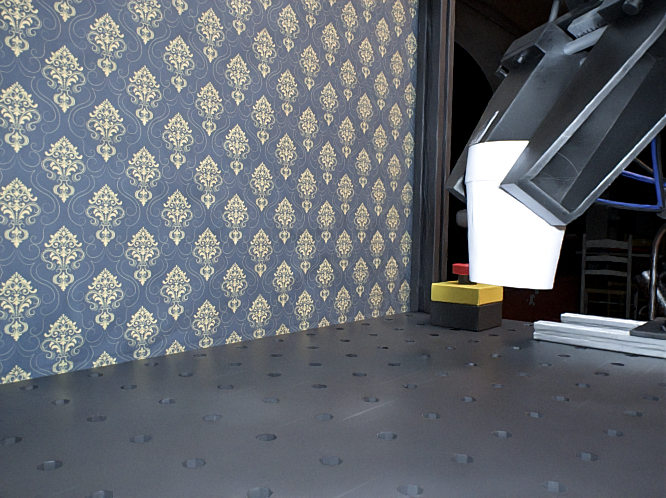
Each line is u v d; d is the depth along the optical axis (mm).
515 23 4214
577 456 334
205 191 581
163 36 538
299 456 319
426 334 690
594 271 4834
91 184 492
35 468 296
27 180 452
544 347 630
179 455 317
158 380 464
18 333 452
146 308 537
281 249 666
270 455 320
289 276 678
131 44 514
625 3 193
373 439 347
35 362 463
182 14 552
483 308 722
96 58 490
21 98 446
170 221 552
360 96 764
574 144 209
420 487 285
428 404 418
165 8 538
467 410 407
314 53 694
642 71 212
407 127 851
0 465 298
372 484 287
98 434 345
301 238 690
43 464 303
